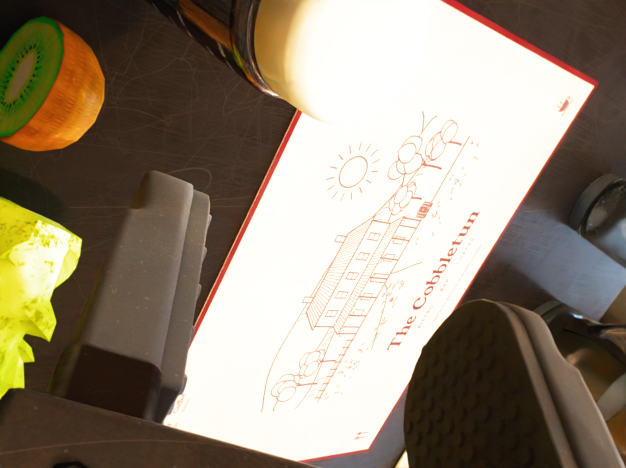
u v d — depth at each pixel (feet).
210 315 1.593
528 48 1.719
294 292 1.721
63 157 1.179
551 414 0.372
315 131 1.467
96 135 1.191
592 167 2.236
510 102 1.798
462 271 2.128
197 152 1.329
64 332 1.385
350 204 1.660
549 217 2.258
